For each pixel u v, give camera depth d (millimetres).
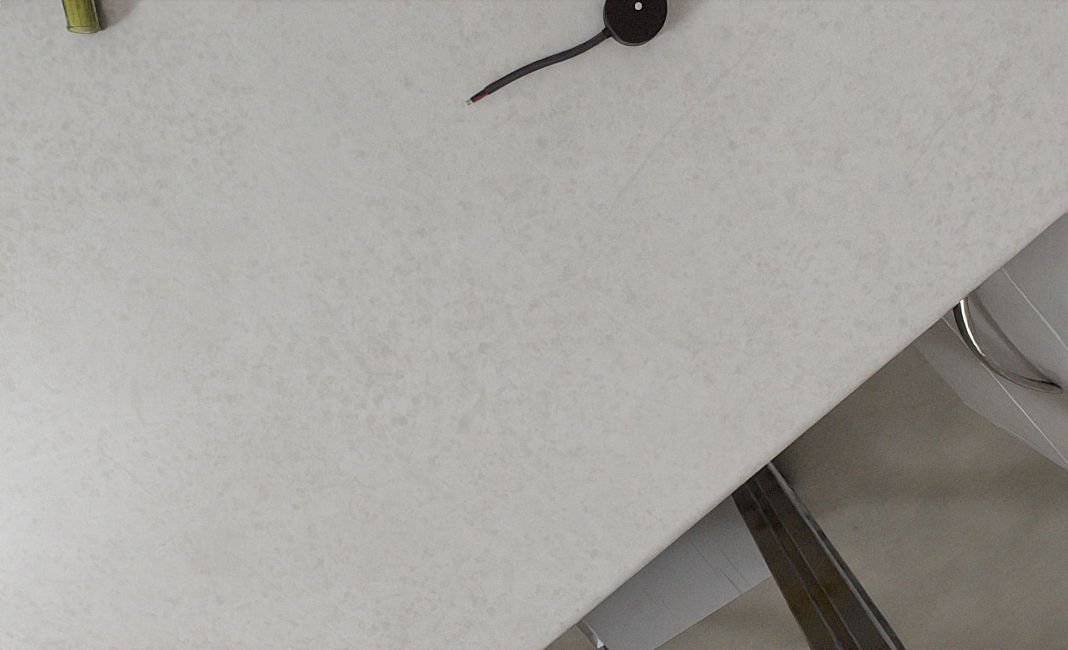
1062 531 1191
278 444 183
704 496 188
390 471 185
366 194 166
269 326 175
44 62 158
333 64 159
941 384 1120
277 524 189
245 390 179
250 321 174
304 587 194
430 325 175
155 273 171
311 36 157
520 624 198
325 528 189
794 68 159
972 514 1182
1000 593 1223
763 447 184
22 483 186
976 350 589
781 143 164
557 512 189
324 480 186
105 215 167
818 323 175
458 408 181
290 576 193
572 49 156
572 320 175
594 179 166
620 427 182
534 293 173
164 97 160
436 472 185
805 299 173
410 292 173
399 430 182
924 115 162
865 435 1143
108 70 159
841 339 176
